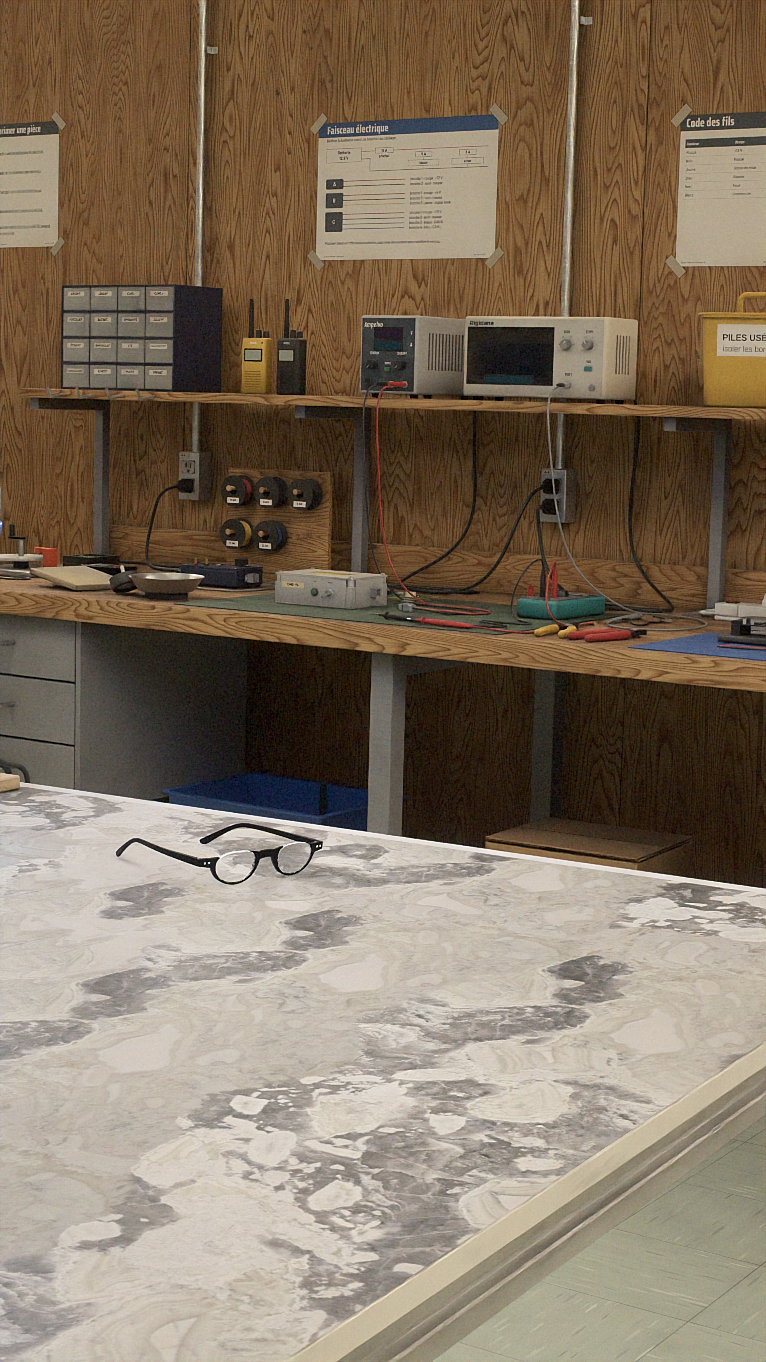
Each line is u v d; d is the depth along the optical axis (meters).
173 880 1.777
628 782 4.292
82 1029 1.359
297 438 4.650
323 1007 1.422
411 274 4.456
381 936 1.612
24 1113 1.199
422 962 1.542
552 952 1.578
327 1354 0.932
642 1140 1.213
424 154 4.411
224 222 4.703
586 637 3.533
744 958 1.575
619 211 4.186
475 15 4.318
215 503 4.787
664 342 4.160
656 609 4.046
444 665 3.911
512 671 4.413
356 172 4.505
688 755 4.215
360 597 3.972
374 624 3.728
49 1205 1.065
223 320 4.729
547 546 4.342
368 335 4.182
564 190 4.247
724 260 4.076
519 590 4.354
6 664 4.222
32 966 1.503
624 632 3.584
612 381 3.968
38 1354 0.900
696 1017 1.421
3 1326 0.926
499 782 4.455
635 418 4.211
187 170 4.744
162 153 4.777
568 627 3.632
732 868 4.186
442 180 4.394
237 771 4.562
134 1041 1.337
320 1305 0.957
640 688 4.258
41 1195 1.078
